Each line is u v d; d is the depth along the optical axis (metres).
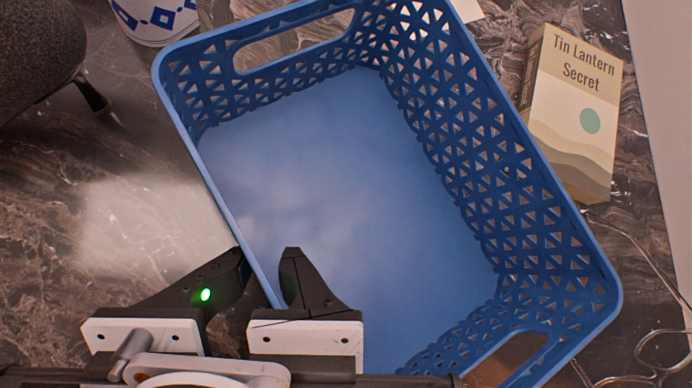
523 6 0.421
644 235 0.395
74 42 0.197
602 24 0.448
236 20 0.331
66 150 0.275
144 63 0.302
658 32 0.420
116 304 0.262
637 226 0.395
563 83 0.379
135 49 0.303
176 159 0.293
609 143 0.378
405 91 0.359
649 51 0.429
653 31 0.426
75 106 0.283
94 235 0.268
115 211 0.275
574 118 0.373
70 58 0.201
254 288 0.287
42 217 0.262
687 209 0.386
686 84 0.391
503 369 0.324
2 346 0.242
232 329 0.278
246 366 0.117
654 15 0.425
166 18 0.281
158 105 0.298
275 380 0.113
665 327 0.377
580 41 0.398
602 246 0.379
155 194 0.284
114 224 0.273
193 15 0.304
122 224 0.274
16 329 0.245
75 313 0.255
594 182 0.362
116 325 0.133
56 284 0.256
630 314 0.370
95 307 0.259
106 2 0.305
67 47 0.194
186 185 0.291
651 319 0.375
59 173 0.271
